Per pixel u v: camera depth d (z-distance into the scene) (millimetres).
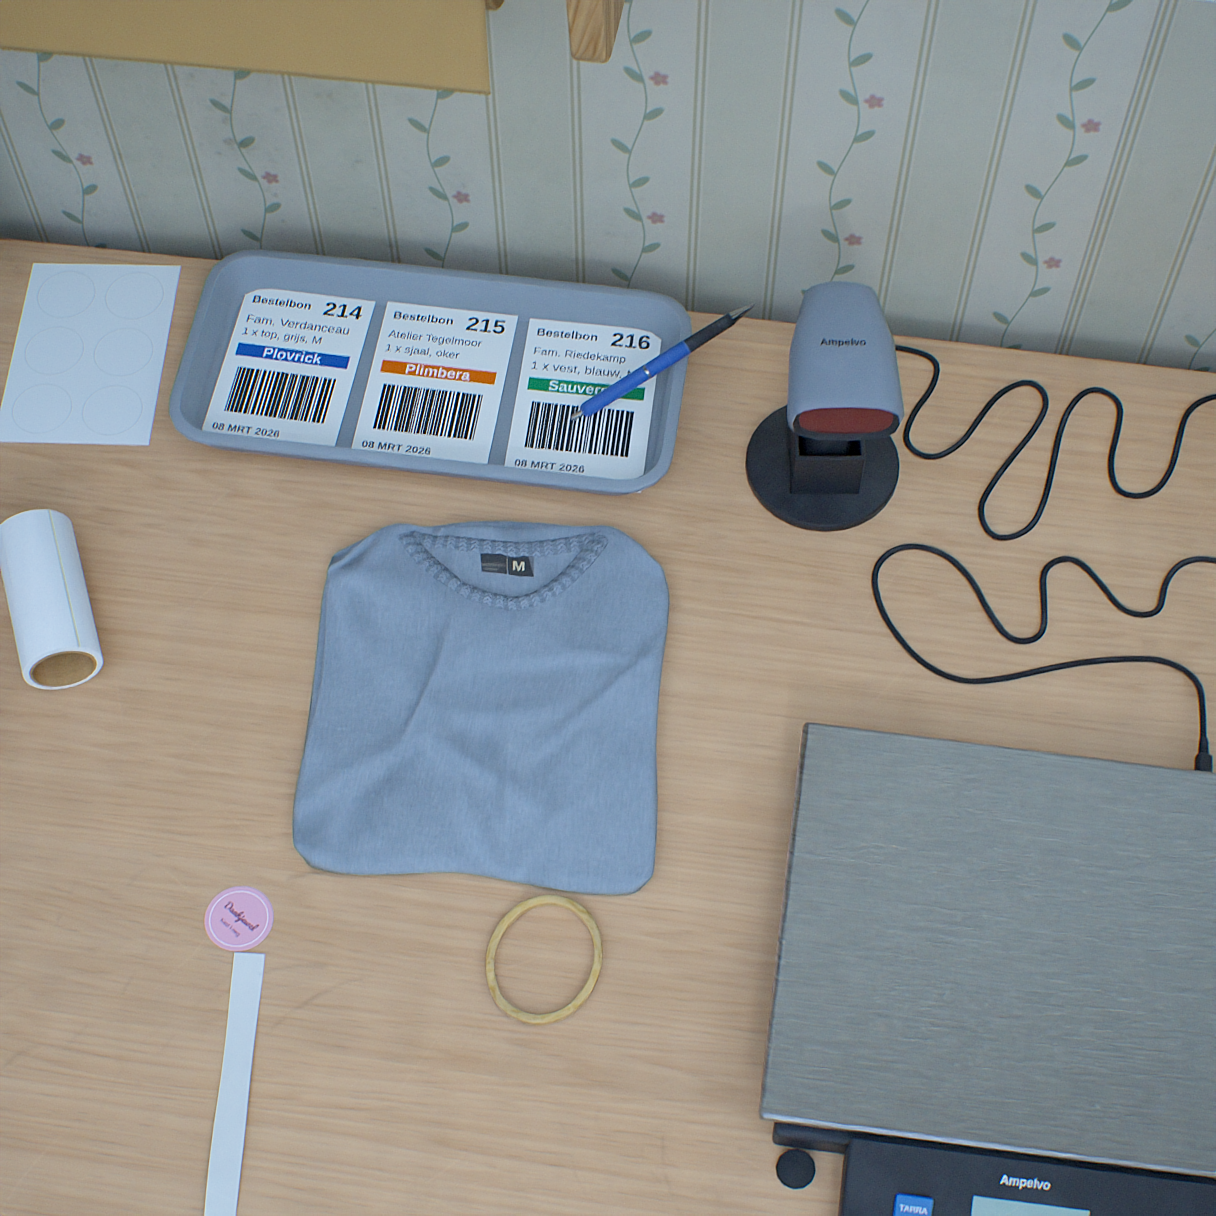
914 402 1364
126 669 1274
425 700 1242
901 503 1326
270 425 1355
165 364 1385
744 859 1210
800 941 1141
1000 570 1302
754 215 1359
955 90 1231
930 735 1247
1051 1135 1088
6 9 1048
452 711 1242
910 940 1141
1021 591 1295
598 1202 1115
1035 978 1130
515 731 1233
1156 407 1361
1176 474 1335
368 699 1245
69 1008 1170
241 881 1206
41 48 1069
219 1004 1171
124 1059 1155
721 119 1283
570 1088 1146
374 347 1386
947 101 1240
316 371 1375
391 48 1035
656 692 1246
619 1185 1119
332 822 1209
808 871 1161
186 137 1372
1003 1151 1088
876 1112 1095
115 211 1453
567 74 1268
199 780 1238
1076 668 1268
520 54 1258
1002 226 1332
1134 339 1413
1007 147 1267
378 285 1394
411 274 1383
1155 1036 1113
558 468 1336
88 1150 1131
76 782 1238
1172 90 1203
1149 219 1304
